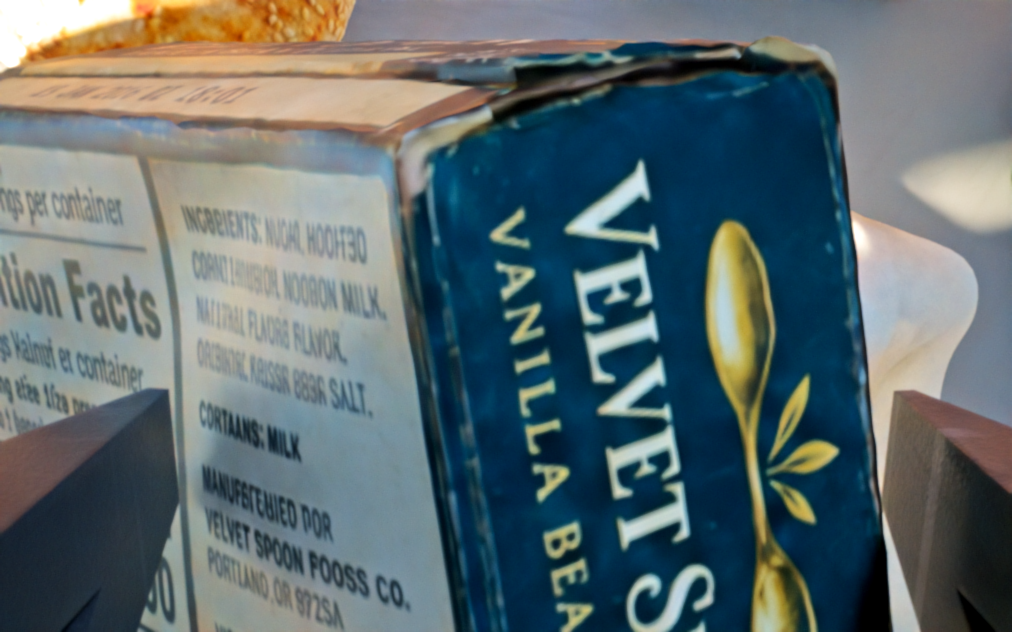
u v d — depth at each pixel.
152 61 0.166
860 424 0.135
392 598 0.125
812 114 0.130
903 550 0.143
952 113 0.553
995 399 0.537
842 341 0.134
